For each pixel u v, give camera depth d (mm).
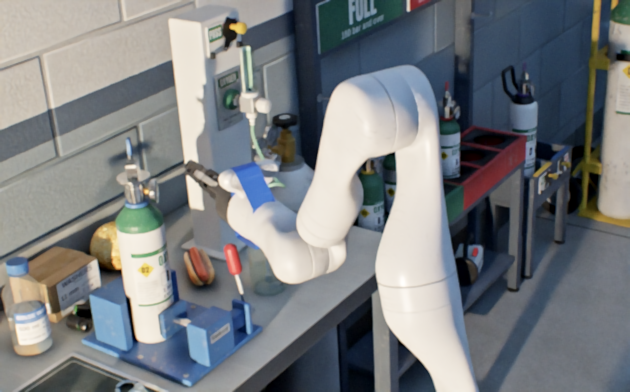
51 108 1969
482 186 3147
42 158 1972
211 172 1556
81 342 1806
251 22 2434
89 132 2063
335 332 2643
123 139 2150
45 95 1947
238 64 1989
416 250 1116
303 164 2451
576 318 3430
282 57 2575
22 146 1924
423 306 1123
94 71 2041
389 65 3035
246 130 2055
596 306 3493
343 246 1318
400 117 1077
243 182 1440
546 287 3625
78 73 2006
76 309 1868
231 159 2033
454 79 3427
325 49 2606
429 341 1140
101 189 2126
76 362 1748
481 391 3084
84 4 1982
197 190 2046
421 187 1125
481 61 3575
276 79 2568
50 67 1943
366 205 2731
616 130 3915
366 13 2737
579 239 3944
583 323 3399
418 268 1116
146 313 1741
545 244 3920
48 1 1906
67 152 2024
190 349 1706
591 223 4062
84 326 1823
